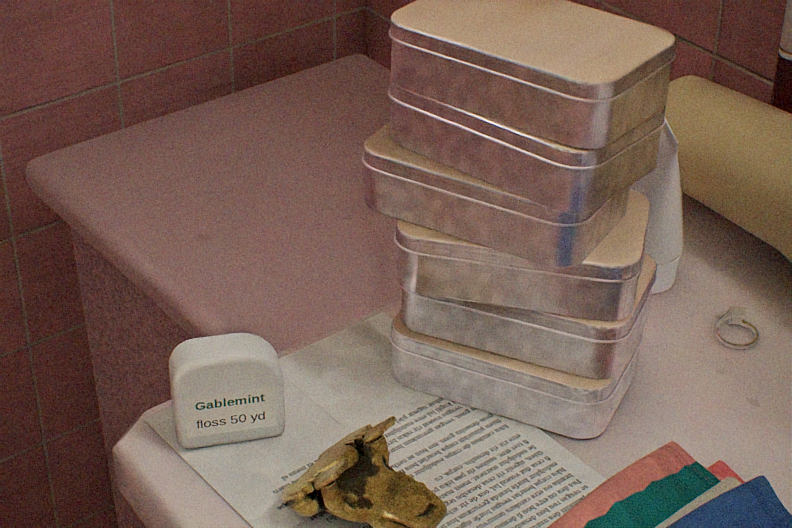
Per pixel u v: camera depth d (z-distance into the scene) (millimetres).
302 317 953
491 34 552
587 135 531
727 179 701
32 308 1251
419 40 555
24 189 1193
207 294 972
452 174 572
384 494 559
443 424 617
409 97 575
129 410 1180
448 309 609
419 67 562
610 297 580
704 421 623
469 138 563
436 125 572
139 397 1151
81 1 1148
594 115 526
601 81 520
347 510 556
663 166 654
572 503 578
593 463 599
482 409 623
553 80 526
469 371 614
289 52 1303
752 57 991
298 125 1165
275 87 1219
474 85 549
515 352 607
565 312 588
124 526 1297
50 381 1299
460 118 561
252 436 602
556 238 560
